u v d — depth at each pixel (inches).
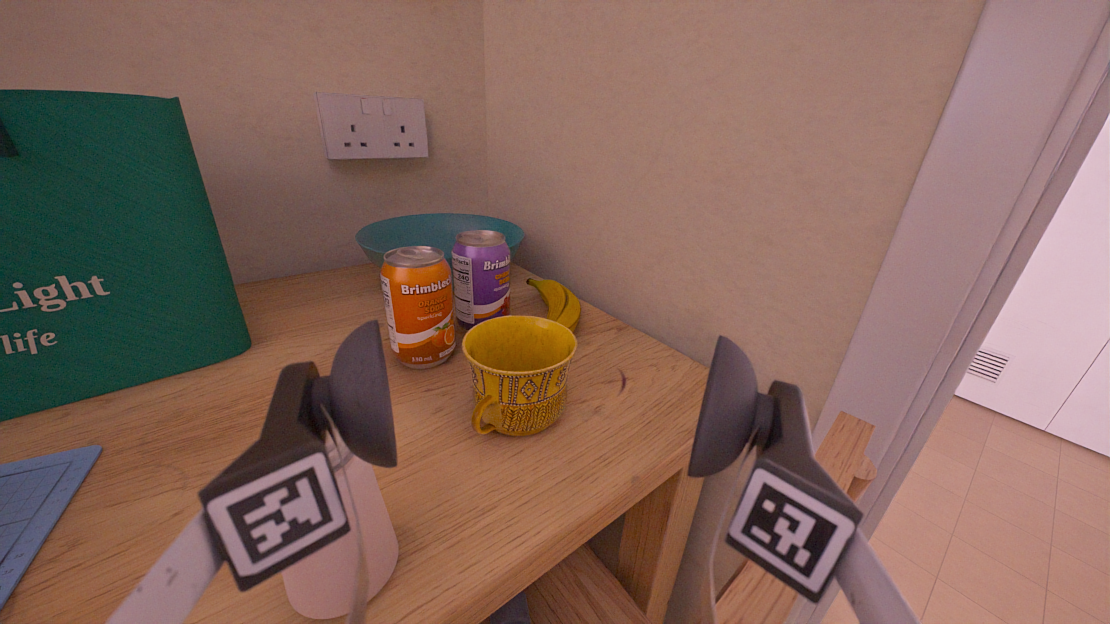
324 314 20.25
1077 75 9.10
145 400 13.91
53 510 9.98
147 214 13.16
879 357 13.45
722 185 16.82
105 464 11.44
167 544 9.55
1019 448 57.40
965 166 10.83
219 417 13.42
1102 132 50.46
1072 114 9.58
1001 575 40.25
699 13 15.84
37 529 9.52
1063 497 49.71
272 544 3.01
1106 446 56.31
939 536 43.93
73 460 11.36
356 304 21.45
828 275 14.55
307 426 3.63
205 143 20.43
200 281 14.80
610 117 20.49
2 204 11.08
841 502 2.92
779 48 14.03
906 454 15.27
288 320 19.50
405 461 12.27
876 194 12.92
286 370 3.90
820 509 3.01
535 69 23.95
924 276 12.05
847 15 12.39
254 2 19.69
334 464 7.36
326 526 3.26
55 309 12.47
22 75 16.18
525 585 10.18
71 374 13.27
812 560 3.09
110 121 11.89
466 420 14.04
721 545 21.56
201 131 20.18
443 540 10.11
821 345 15.30
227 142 20.95
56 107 11.11
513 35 24.75
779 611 5.46
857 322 14.19
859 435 8.75
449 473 11.97
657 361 18.19
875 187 12.90
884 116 12.30
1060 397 58.73
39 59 16.30
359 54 23.15
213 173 21.04
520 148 26.93
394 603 8.75
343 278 24.44
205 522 2.75
